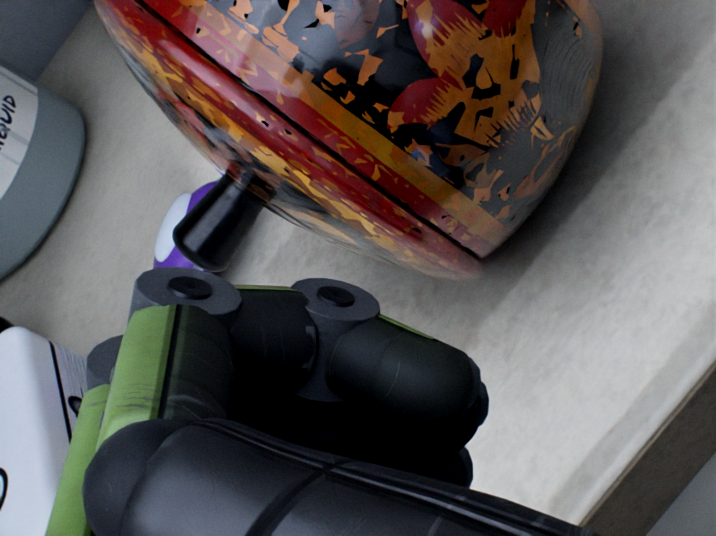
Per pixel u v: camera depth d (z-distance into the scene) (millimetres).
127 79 651
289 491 151
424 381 194
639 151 409
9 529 430
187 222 408
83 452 191
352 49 344
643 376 372
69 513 180
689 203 387
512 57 357
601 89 431
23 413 455
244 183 382
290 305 199
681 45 416
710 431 370
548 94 368
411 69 347
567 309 401
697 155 393
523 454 389
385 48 345
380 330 199
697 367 362
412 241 364
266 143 349
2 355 481
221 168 386
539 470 383
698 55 409
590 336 391
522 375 402
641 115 414
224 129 356
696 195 387
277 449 156
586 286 400
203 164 573
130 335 183
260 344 195
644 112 414
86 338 577
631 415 370
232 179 390
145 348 179
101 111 656
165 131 606
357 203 354
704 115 398
